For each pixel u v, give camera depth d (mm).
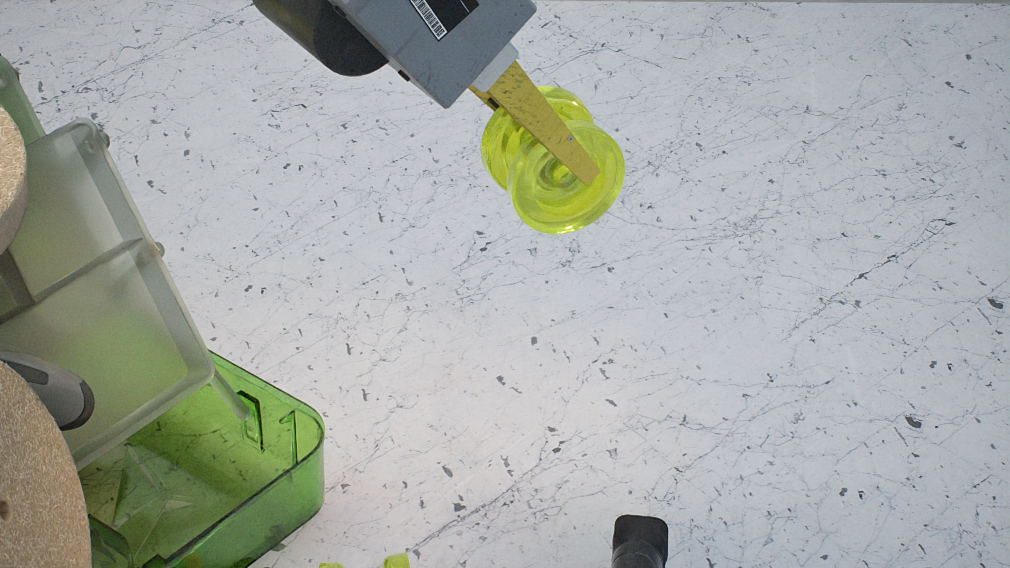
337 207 1402
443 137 1466
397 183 1422
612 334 1286
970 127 1457
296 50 1565
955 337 1274
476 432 1218
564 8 1603
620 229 1373
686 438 1208
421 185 1420
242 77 1537
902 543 1135
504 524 1156
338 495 1178
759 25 1575
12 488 996
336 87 1522
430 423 1225
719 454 1196
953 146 1439
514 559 1134
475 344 1282
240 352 1283
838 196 1395
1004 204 1383
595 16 1593
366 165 1441
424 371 1263
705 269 1336
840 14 1584
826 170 1420
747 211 1385
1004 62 1523
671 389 1243
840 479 1177
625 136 1460
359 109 1498
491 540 1146
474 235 1372
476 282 1332
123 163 1452
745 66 1529
